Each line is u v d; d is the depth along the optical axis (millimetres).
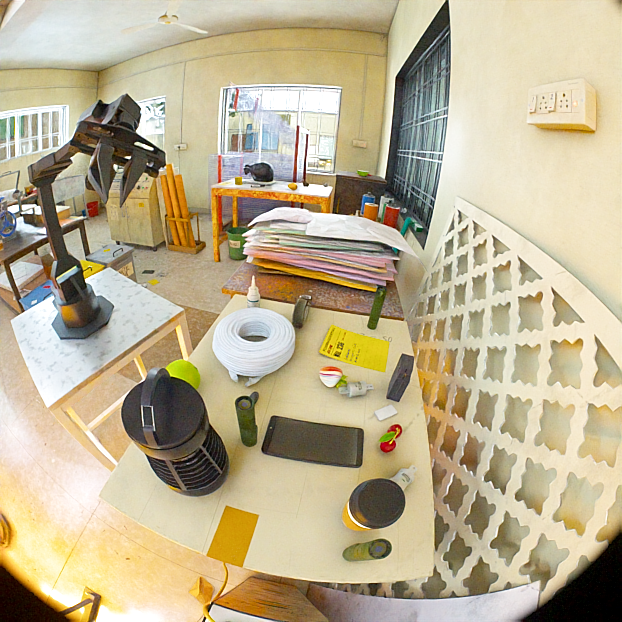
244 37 2878
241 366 459
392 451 339
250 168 2504
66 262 514
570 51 160
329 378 449
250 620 94
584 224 240
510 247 454
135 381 1239
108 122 284
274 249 846
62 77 2552
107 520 500
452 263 823
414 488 272
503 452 317
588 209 228
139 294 734
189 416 211
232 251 2710
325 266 820
